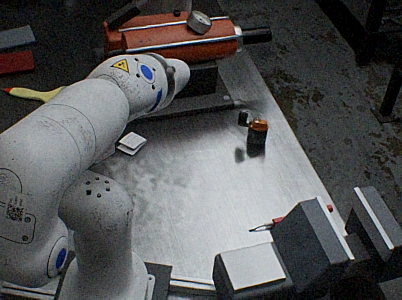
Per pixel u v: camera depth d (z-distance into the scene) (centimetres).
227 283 92.8
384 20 293.5
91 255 80.6
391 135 267.4
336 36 317.3
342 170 250.2
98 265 82.1
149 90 73.3
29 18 153.8
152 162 122.4
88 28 152.4
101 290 86.6
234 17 321.6
